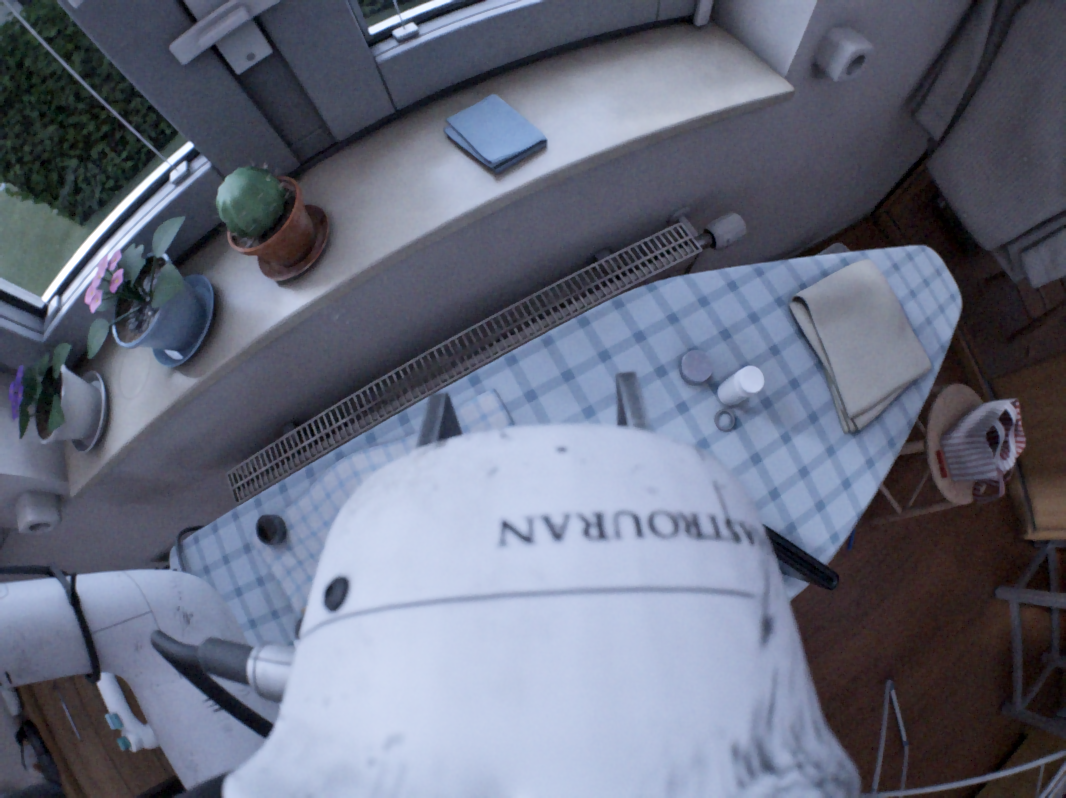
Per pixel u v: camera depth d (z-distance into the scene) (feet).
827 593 3.667
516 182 1.271
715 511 0.167
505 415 1.426
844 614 3.584
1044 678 2.259
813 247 4.483
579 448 0.184
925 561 3.558
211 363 1.242
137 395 1.255
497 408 1.433
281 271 1.266
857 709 3.264
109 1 0.391
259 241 1.095
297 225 1.122
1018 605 2.759
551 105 1.338
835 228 4.318
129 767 1.767
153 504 1.946
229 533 1.425
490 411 1.433
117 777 1.559
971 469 2.187
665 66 1.355
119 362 1.301
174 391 1.237
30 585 0.291
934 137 1.786
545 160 1.282
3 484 0.886
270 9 0.727
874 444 1.293
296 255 1.215
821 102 1.591
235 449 1.994
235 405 1.645
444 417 0.291
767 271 1.464
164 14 0.540
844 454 1.300
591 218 1.805
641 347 1.443
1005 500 3.502
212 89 0.838
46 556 1.537
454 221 1.272
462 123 1.301
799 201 2.838
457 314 2.023
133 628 0.402
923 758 2.821
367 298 1.537
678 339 1.439
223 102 0.899
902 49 1.268
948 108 1.535
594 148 1.280
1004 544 3.370
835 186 2.890
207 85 0.816
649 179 1.708
